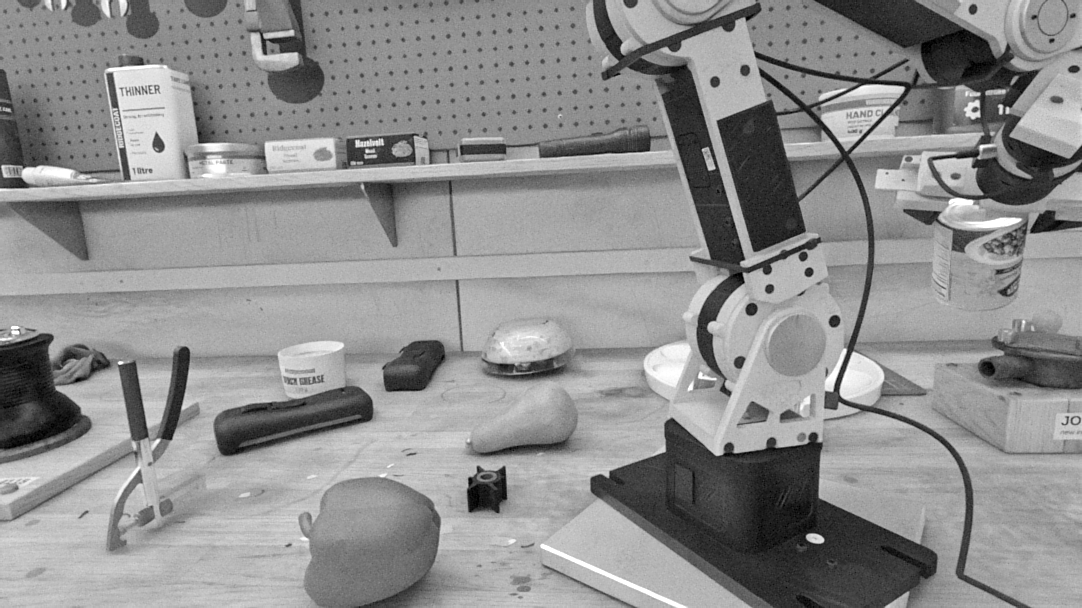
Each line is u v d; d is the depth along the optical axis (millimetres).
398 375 807
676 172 940
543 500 503
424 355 871
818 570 353
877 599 328
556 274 967
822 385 371
